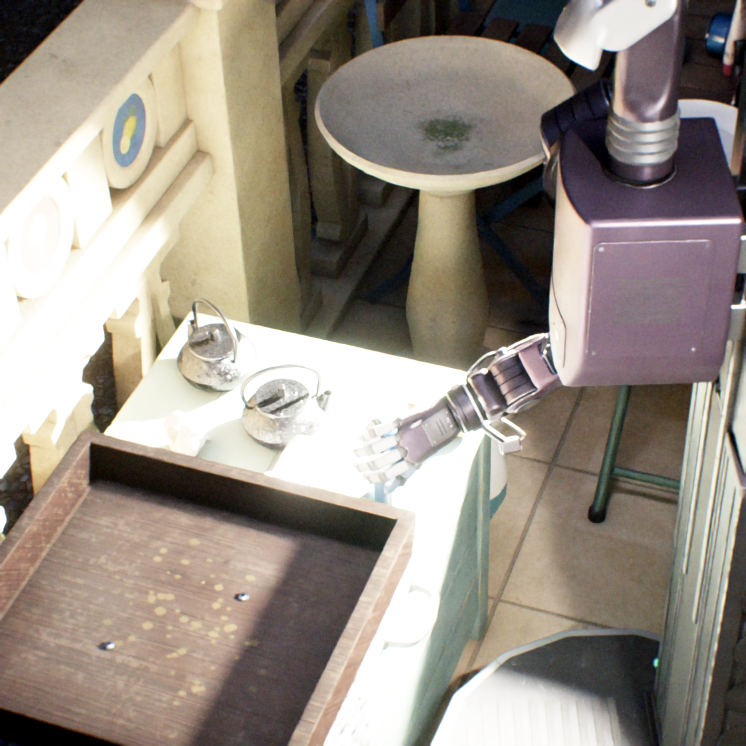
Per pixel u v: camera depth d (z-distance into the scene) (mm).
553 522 2892
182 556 1220
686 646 2007
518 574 2805
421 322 2934
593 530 2874
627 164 1521
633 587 2775
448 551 2364
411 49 2843
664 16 1410
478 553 2559
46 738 1090
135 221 2381
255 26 2507
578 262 1534
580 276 1539
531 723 2275
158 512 1254
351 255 3416
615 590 2771
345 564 1209
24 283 2139
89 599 1192
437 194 2741
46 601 1192
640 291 1542
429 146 2718
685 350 1591
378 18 2880
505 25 3247
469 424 2034
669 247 1508
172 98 2438
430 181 2542
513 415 3071
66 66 2222
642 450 3017
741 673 1853
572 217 1521
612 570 2804
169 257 2714
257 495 1235
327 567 1207
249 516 1248
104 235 2298
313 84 3118
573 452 3019
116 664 1147
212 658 1148
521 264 3134
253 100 2562
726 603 1773
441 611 2405
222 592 1192
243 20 2460
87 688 1132
